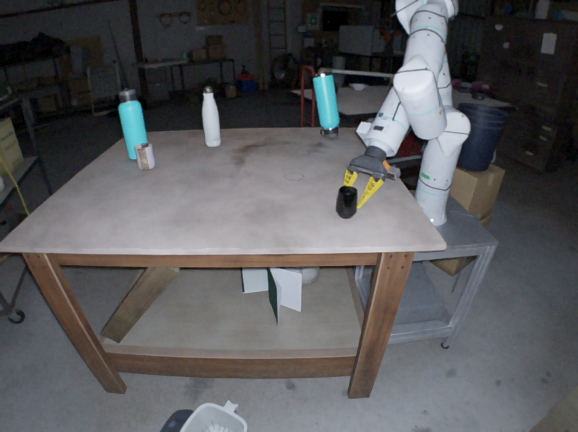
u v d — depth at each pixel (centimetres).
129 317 104.2
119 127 472.5
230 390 124.4
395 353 138.8
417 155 290.6
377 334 98.2
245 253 77.2
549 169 310.9
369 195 85.0
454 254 107.2
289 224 85.2
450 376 126.4
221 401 120.0
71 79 549.5
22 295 164.5
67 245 76.7
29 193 281.6
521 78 304.0
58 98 611.3
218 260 85.9
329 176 111.2
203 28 659.8
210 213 90.2
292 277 123.4
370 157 87.0
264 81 710.6
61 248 75.9
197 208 92.7
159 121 491.4
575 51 245.8
